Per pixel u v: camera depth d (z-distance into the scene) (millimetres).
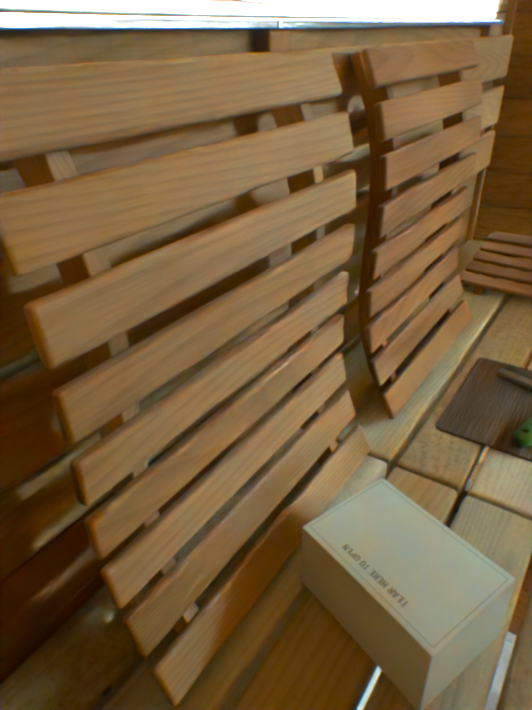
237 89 414
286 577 583
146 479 420
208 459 486
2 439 390
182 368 409
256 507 556
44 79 294
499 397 851
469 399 849
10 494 456
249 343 486
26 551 489
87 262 326
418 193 737
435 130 963
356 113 699
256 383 531
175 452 445
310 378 637
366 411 837
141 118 341
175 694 458
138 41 438
